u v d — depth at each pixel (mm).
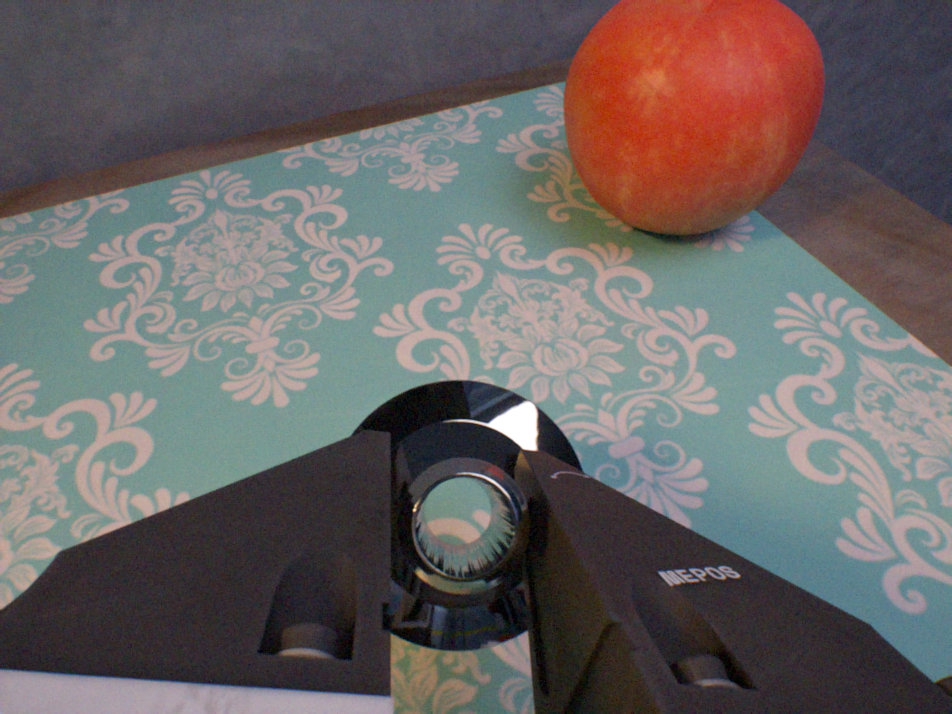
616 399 205
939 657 153
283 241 261
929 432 194
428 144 306
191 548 70
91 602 59
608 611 71
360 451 105
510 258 251
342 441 108
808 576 166
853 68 466
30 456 197
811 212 266
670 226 236
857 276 240
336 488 90
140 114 302
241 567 68
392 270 248
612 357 216
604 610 72
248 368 218
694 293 235
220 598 63
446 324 229
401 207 274
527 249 254
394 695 151
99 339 229
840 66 460
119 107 297
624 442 194
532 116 320
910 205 267
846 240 254
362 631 61
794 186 278
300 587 70
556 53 366
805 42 209
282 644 59
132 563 66
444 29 333
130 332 230
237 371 217
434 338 224
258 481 88
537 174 287
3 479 192
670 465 189
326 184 287
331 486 90
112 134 303
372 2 311
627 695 66
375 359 219
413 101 335
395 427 132
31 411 209
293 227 267
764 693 62
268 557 71
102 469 193
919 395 203
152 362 221
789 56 205
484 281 243
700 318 227
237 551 71
